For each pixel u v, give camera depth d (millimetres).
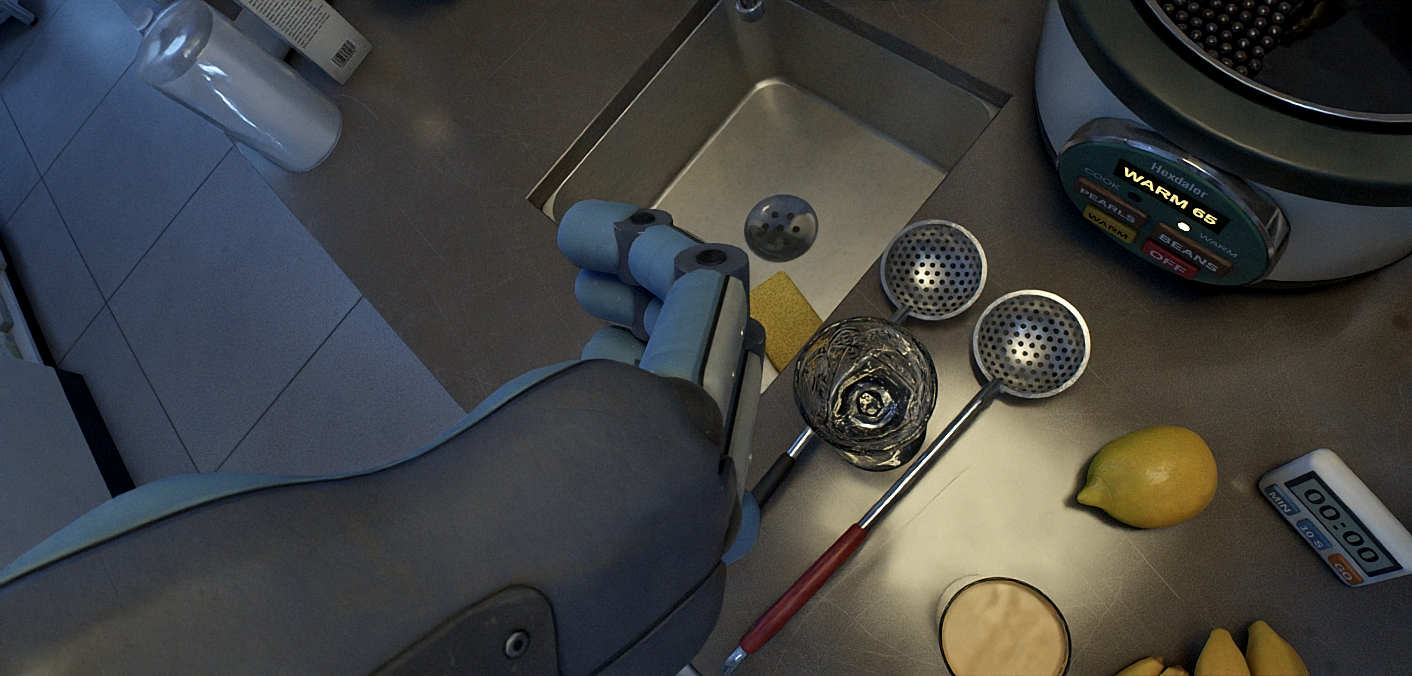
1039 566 503
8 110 3191
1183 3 475
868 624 535
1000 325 563
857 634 536
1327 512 405
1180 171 394
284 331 2087
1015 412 540
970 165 610
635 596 91
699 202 909
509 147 810
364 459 1846
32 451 1932
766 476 565
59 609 64
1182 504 438
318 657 68
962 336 572
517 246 765
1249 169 365
